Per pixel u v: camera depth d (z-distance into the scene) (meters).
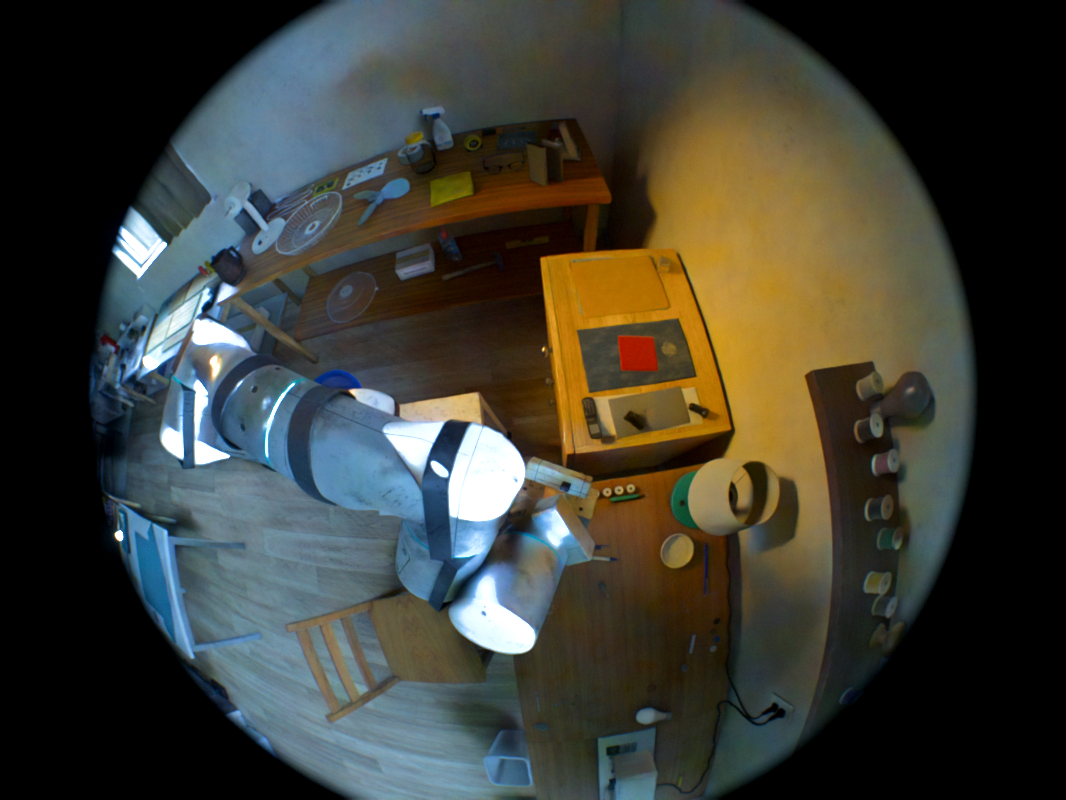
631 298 0.927
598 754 0.547
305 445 0.244
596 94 1.052
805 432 0.499
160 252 1.022
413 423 0.290
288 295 1.926
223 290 1.069
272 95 0.658
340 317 1.690
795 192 0.388
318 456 0.249
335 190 1.162
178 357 0.242
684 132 0.694
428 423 0.293
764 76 0.292
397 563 0.338
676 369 0.849
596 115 1.167
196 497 1.656
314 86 0.732
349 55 0.655
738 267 0.665
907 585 0.168
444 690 1.230
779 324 0.552
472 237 1.777
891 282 0.236
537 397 1.699
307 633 0.671
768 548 0.612
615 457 0.974
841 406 0.294
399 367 1.820
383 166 1.170
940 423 0.166
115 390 1.894
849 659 0.176
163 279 1.273
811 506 0.469
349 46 0.609
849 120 0.176
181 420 0.238
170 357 1.203
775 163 0.407
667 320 0.896
